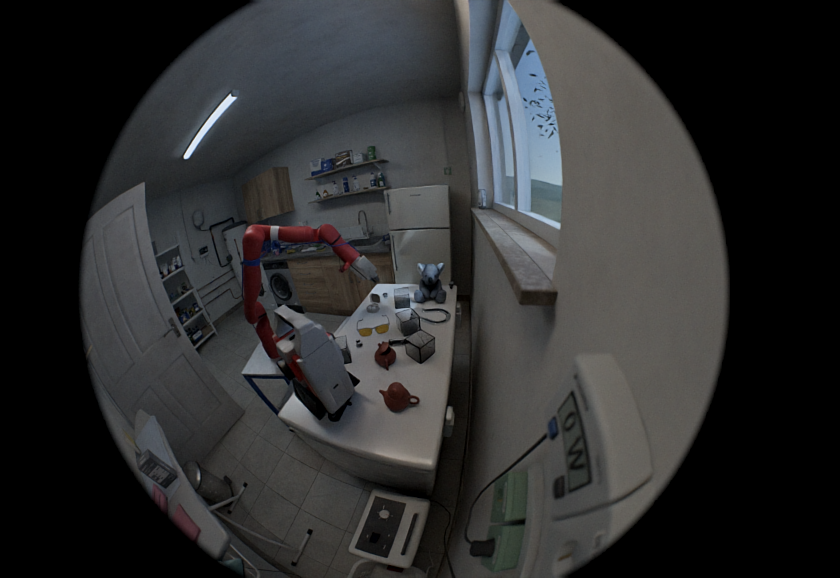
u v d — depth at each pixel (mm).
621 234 94
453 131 1694
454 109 1553
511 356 452
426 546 420
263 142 1755
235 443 931
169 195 1336
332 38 439
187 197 1721
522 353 370
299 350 355
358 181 2179
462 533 349
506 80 420
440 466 928
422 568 294
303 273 2349
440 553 385
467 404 1322
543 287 241
